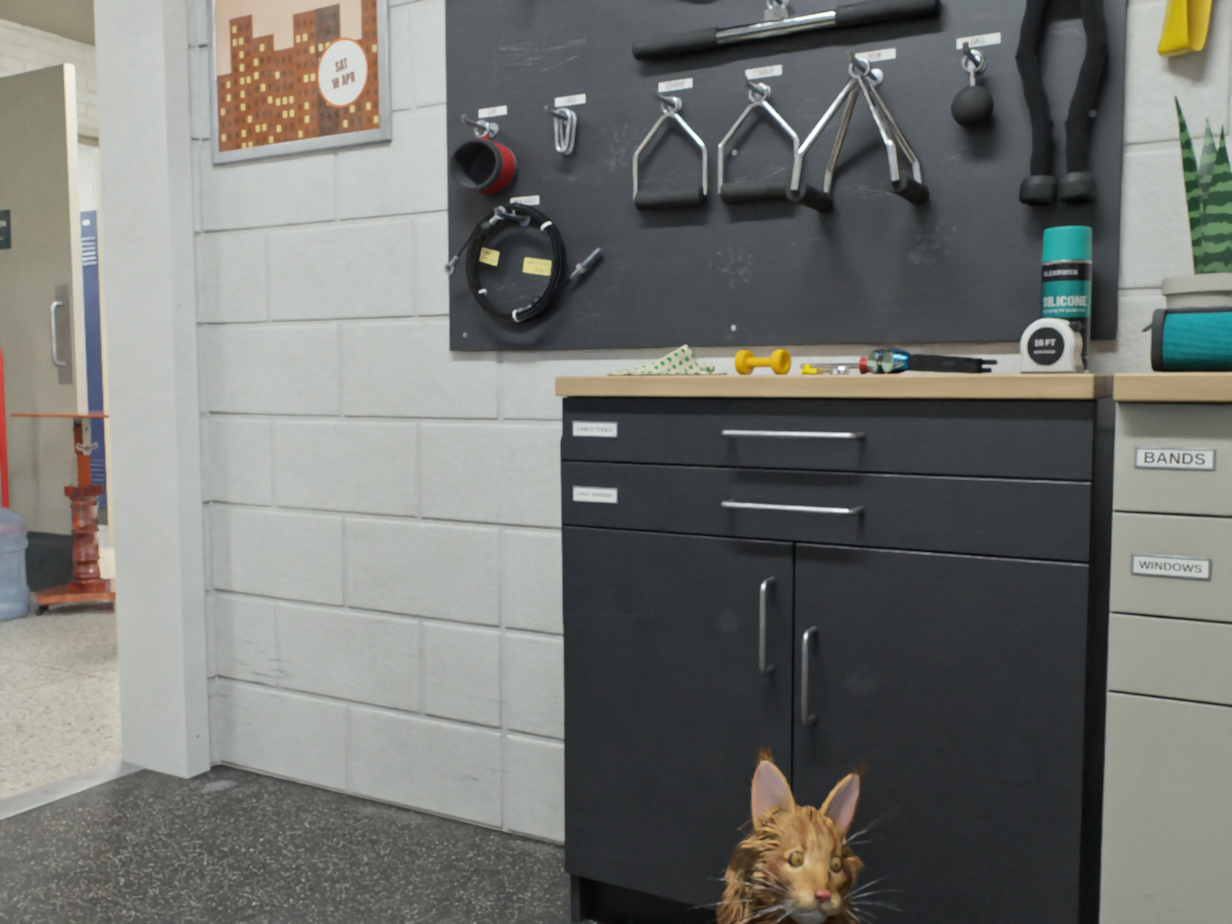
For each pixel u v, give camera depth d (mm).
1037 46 1566
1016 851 1443
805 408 1543
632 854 1730
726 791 1642
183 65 2400
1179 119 1408
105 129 2461
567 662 1764
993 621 1438
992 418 1421
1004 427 1415
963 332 1671
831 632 1546
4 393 4344
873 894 1542
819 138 1759
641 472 1676
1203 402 1233
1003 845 1451
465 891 1928
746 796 1627
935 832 1494
